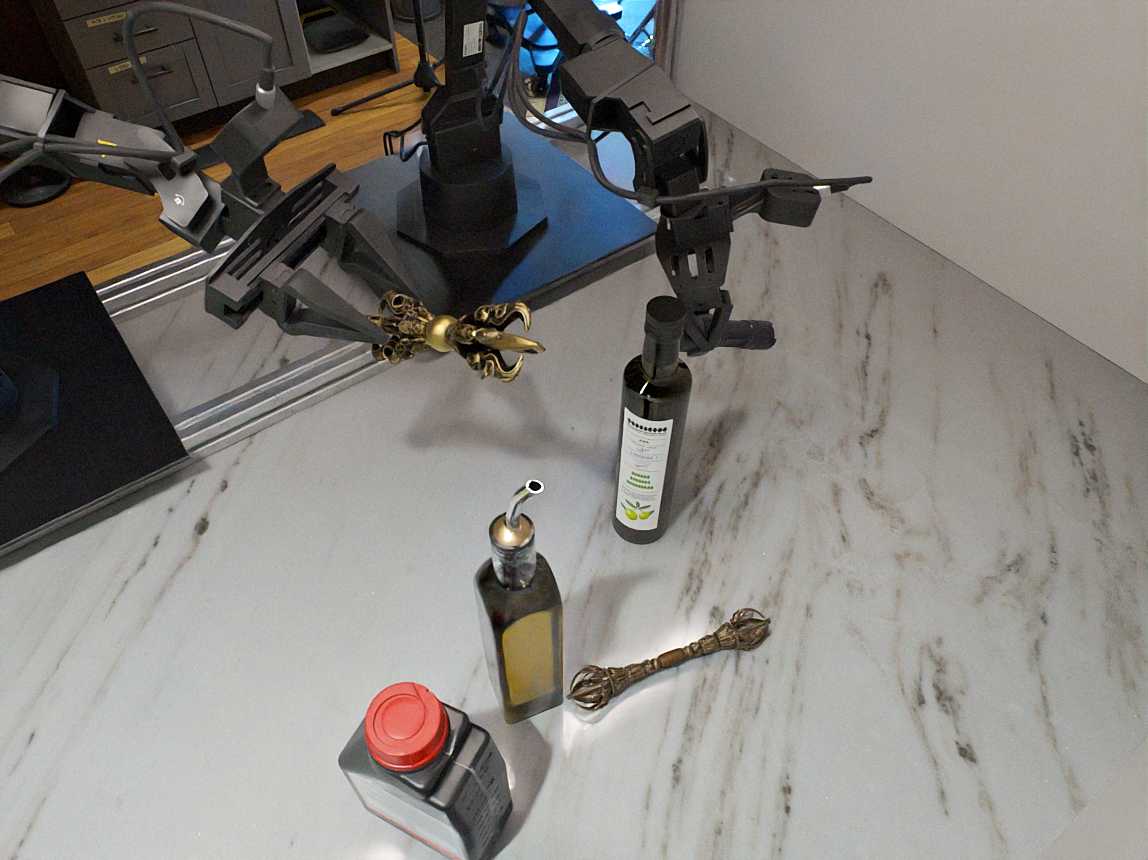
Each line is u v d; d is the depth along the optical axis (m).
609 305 1.113
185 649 0.798
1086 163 0.964
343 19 3.238
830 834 0.695
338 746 0.740
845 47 1.155
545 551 0.870
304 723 0.753
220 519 0.893
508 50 0.788
